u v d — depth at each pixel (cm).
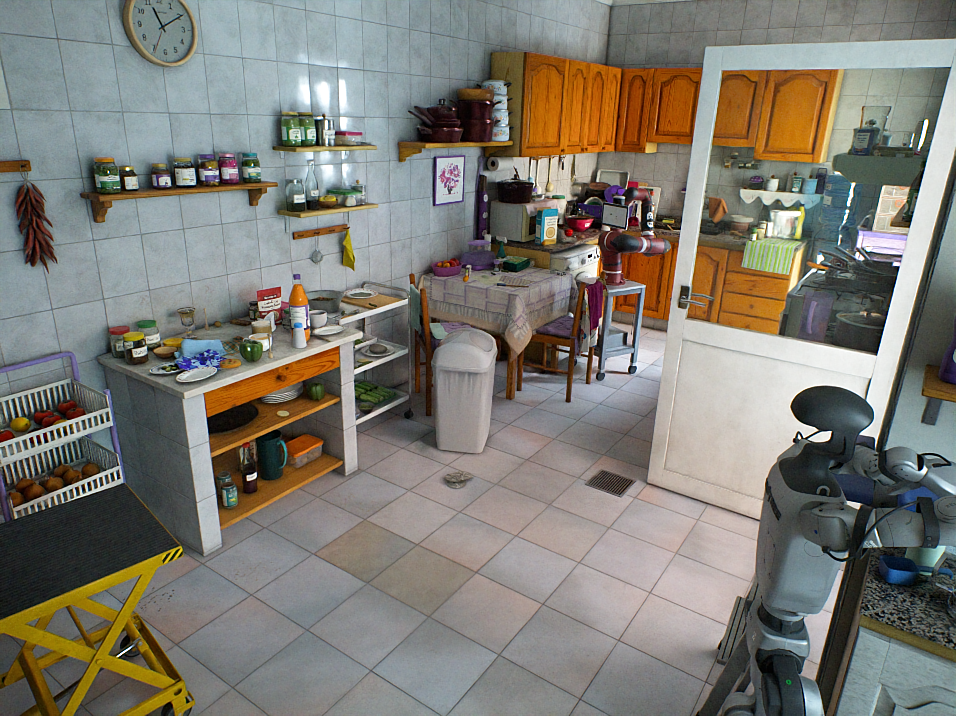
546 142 499.1
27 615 160.9
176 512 283.0
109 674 221.0
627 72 576.5
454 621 248.2
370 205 373.4
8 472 263.7
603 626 248.1
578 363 511.8
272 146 332.4
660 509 323.5
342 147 346.8
